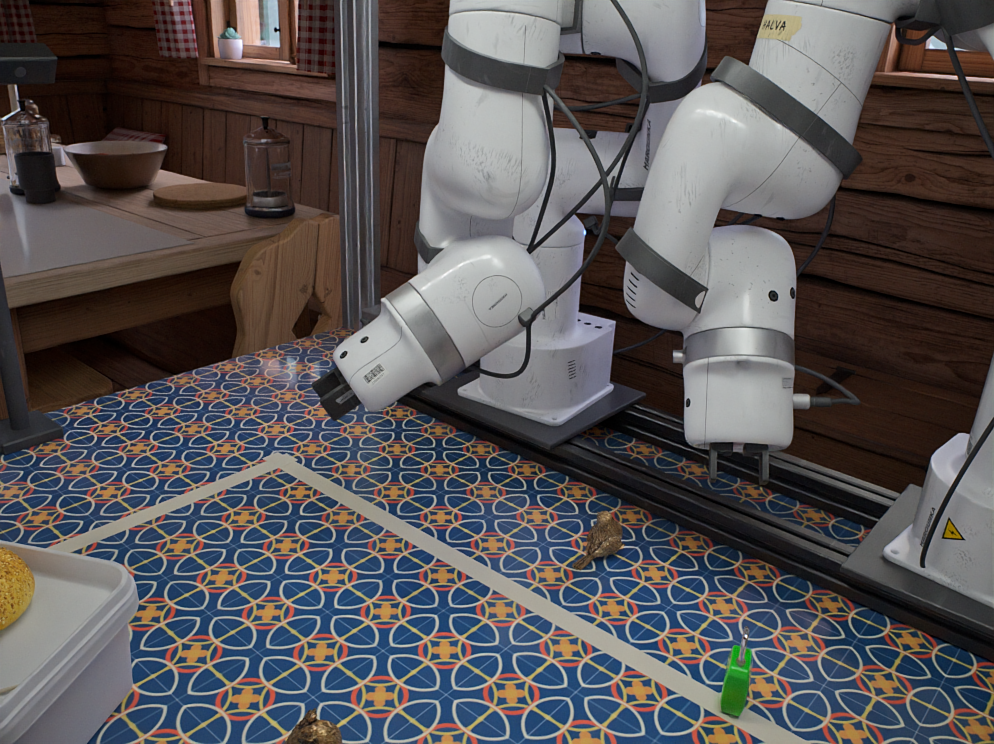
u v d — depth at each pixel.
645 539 0.740
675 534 0.749
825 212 1.801
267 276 1.279
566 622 0.632
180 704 0.541
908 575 0.643
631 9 0.618
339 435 0.899
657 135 0.718
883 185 1.710
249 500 0.772
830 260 1.819
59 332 1.553
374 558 0.697
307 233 1.307
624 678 0.580
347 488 0.799
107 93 3.501
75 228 1.691
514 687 0.568
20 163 1.839
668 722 0.545
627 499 0.793
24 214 1.786
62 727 0.479
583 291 2.263
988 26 0.436
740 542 0.724
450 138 0.584
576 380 0.878
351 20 1.035
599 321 0.936
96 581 0.538
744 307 0.580
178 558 0.686
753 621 0.642
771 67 0.538
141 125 3.374
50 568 0.544
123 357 3.060
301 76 2.729
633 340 2.207
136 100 3.367
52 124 3.335
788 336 0.586
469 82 0.569
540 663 0.591
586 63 2.086
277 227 1.776
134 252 1.543
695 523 0.749
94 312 1.594
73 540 0.701
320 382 0.624
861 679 0.588
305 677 0.569
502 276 0.596
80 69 3.405
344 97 1.084
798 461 0.822
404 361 0.591
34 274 1.401
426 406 0.948
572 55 2.092
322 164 2.725
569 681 0.576
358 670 0.577
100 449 0.848
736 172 0.541
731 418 0.576
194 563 0.680
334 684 0.564
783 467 0.811
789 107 0.531
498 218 0.603
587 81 2.084
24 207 1.847
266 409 0.950
